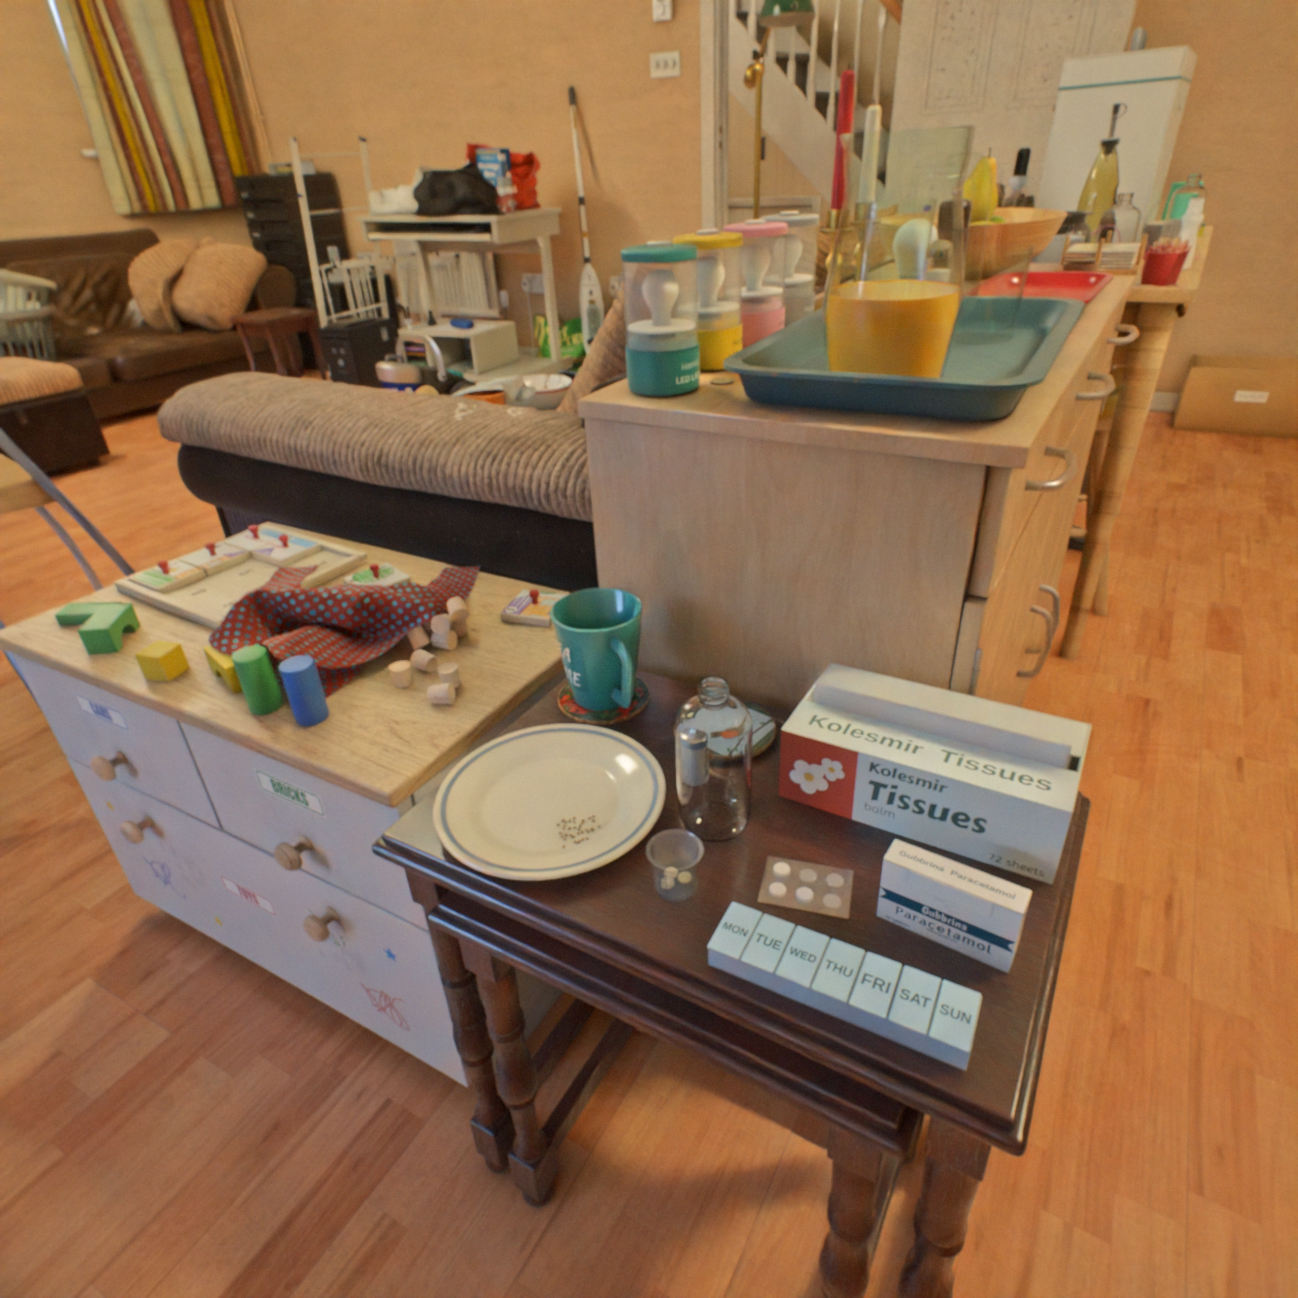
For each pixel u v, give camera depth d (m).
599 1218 0.913
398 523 1.226
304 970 1.089
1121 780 1.480
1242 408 3.004
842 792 0.685
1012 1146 0.479
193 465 1.432
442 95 4.258
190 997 1.178
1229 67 2.822
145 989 1.194
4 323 3.485
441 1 4.042
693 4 3.509
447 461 1.150
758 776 0.745
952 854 0.655
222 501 1.445
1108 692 1.709
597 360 1.302
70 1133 1.025
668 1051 1.072
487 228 3.660
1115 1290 0.845
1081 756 0.642
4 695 1.884
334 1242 0.907
